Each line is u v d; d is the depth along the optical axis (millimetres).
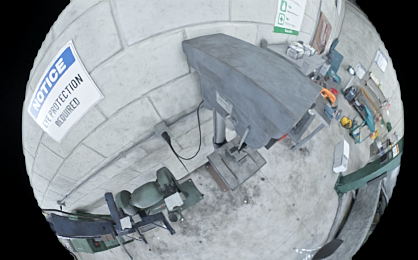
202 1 235
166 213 1254
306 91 184
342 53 1920
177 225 1169
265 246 936
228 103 355
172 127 663
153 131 587
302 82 200
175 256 878
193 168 1511
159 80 405
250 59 238
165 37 289
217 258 888
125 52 246
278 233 1024
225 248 983
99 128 348
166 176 531
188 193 1412
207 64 288
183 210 1292
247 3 293
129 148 549
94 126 321
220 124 629
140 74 336
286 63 243
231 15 328
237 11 318
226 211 1286
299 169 1513
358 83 1831
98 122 327
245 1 282
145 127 529
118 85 305
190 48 311
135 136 523
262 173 1541
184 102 578
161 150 761
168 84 446
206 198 1388
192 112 657
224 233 1115
